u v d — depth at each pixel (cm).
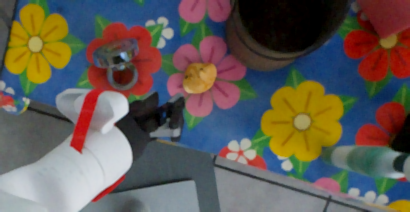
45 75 72.9
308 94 67.6
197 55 68.9
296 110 68.3
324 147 68.6
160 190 117.6
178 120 51.8
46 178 43.1
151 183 118.7
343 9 52.3
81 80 72.2
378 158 50.0
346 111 67.3
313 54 66.6
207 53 68.7
